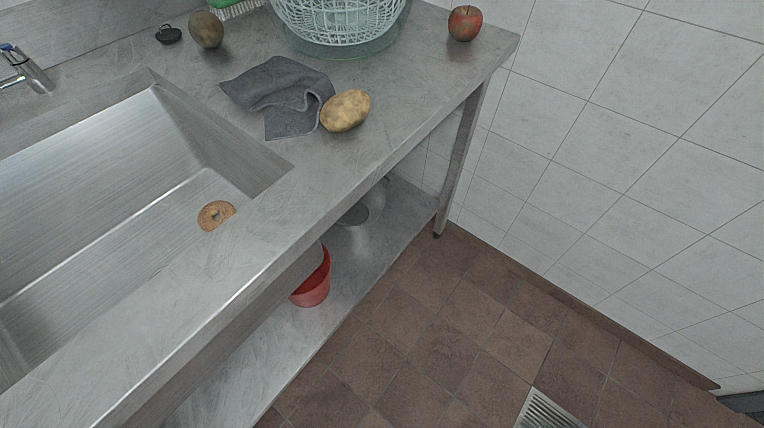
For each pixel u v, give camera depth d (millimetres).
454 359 1193
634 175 821
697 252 847
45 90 609
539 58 783
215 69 662
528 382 1153
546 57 772
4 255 642
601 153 837
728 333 945
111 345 359
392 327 1256
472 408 1105
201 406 911
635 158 793
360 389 1134
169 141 785
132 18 721
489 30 764
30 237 661
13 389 334
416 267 1400
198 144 823
